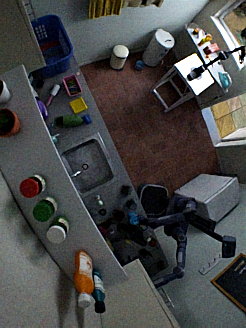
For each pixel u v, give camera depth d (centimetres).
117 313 55.0
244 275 101.3
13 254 33.5
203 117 272.5
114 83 225.7
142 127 240.6
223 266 125.6
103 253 58.3
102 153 141.2
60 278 49.2
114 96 226.7
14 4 28.3
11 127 42.4
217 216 184.9
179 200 146.0
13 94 46.7
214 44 158.9
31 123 49.4
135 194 145.6
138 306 55.6
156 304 53.4
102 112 223.3
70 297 46.4
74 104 126.9
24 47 49.7
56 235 43.4
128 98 232.7
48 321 28.0
